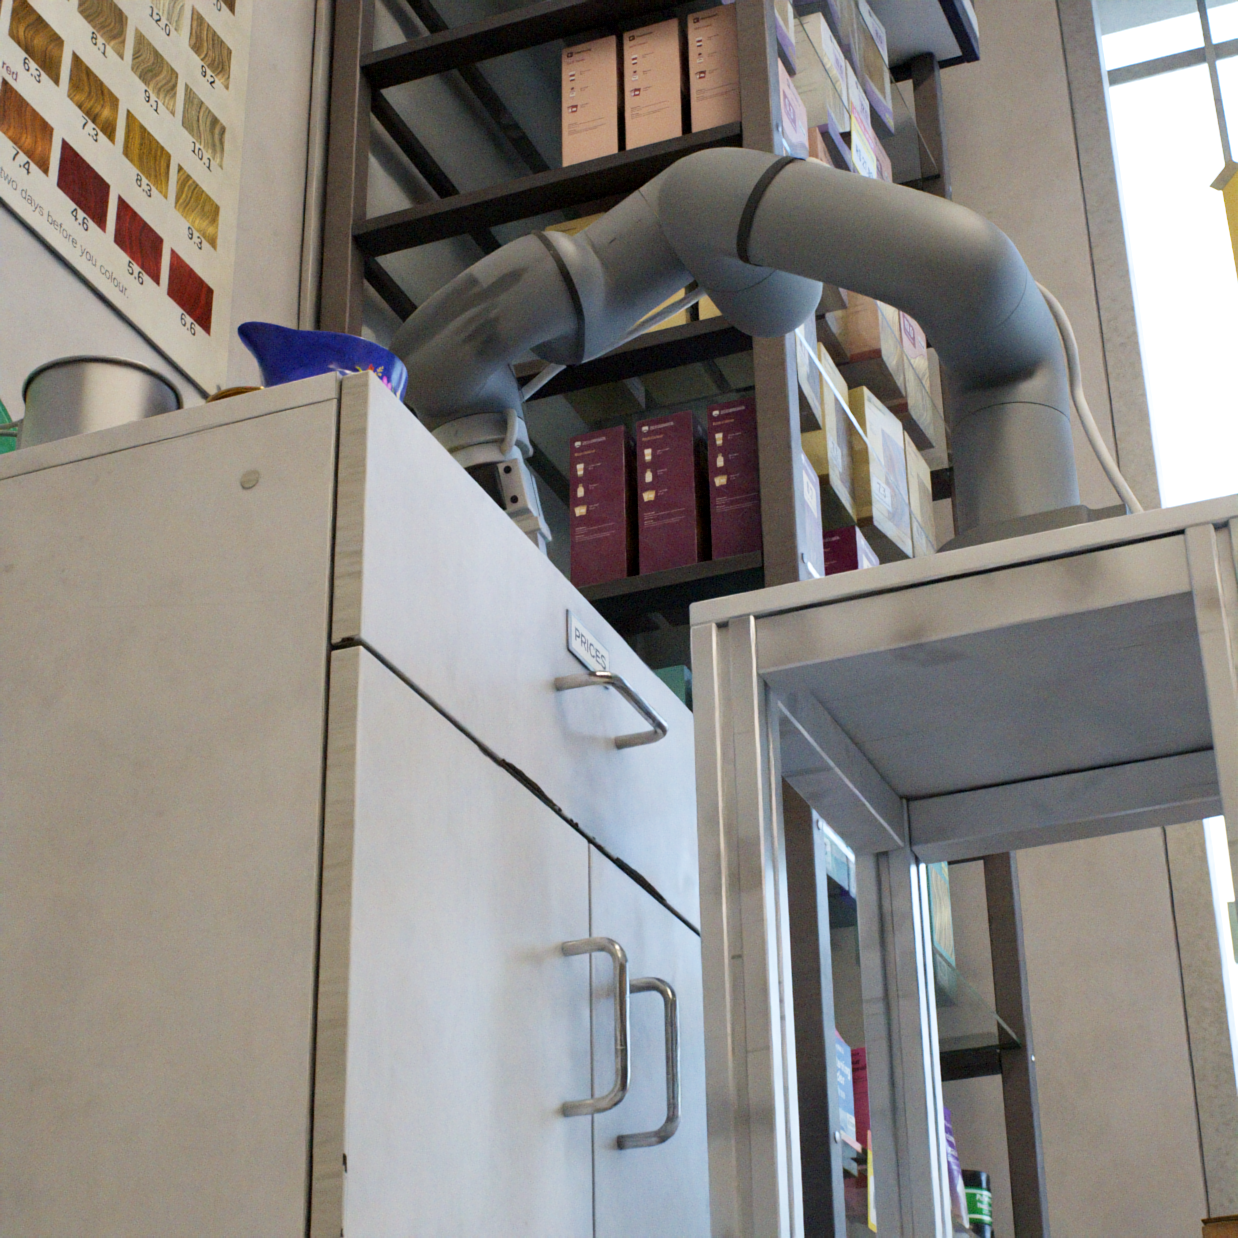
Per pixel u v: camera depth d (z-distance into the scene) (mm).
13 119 1883
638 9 2354
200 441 1355
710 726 1438
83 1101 1203
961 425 1627
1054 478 1589
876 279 1587
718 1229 1308
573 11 2355
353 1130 1150
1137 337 2994
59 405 1508
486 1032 1311
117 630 1321
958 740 1630
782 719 1503
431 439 1392
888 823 1667
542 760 1458
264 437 1338
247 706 1266
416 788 1287
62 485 1381
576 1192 1383
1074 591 1385
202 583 1312
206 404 1365
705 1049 1355
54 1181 1191
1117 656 1520
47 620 1343
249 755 1253
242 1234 1139
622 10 2355
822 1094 1795
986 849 1703
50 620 1342
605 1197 1422
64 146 1948
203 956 1212
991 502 1584
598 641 1580
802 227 1617
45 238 1896
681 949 1624
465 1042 1284
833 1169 1773
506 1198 1295
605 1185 1425
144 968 1223
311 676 1258
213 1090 1178
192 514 1335
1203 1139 2561
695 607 1476
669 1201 1517
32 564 1365
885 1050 1643
